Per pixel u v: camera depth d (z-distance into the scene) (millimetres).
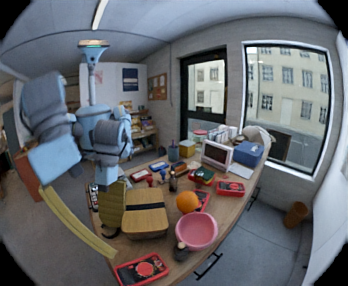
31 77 1246
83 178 1811
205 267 635
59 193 1294
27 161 807
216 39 1246
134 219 290
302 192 802
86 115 660
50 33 508
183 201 338
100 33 1129
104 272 489
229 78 1335
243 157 683
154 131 2843
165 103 2474
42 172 88
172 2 728
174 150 734
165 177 581
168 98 2362
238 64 1174
